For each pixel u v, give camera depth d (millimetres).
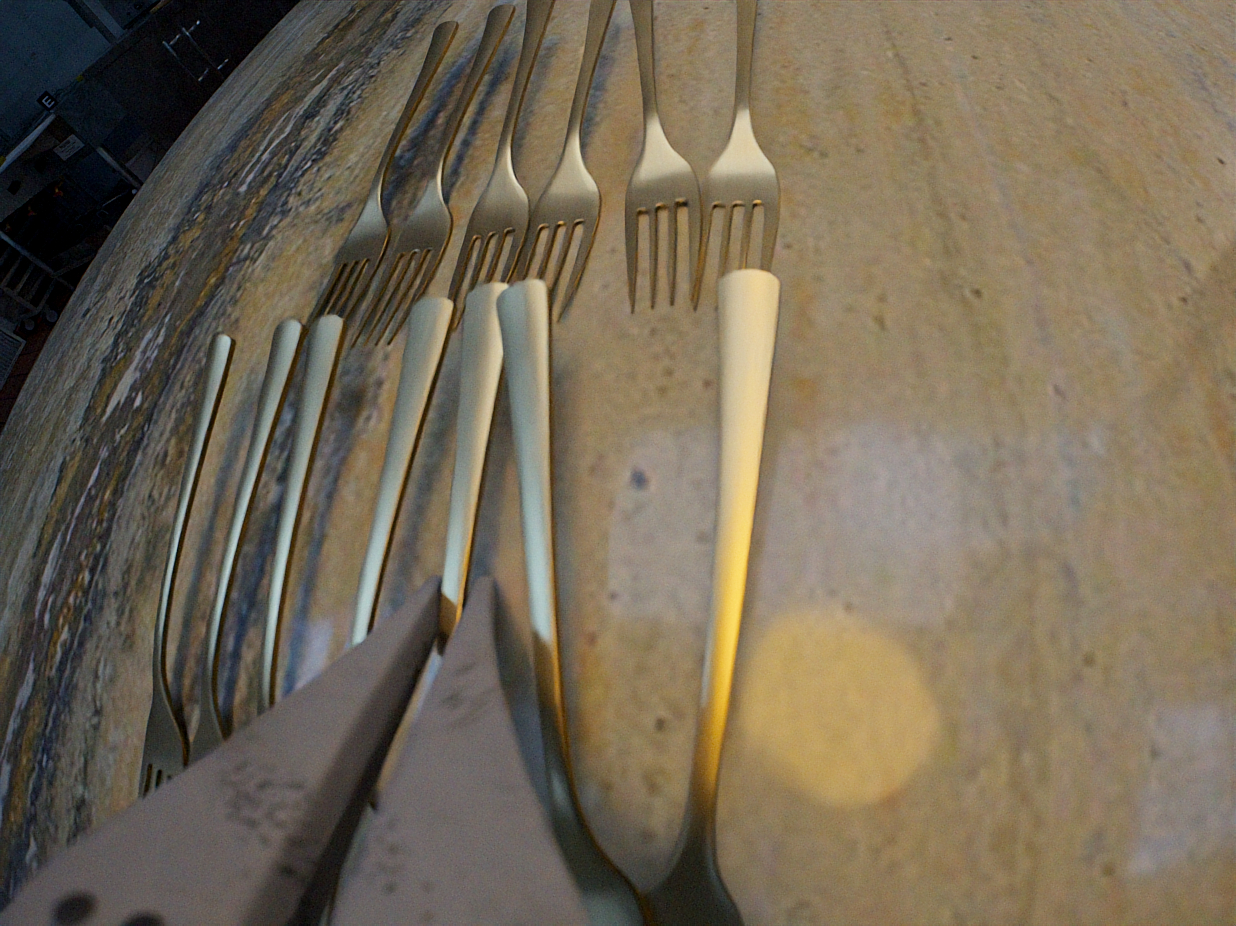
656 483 150
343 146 289
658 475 151
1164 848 80
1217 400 114
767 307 132
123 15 1102
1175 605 100
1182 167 145
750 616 130
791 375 153
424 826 58
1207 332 121
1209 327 122
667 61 237
